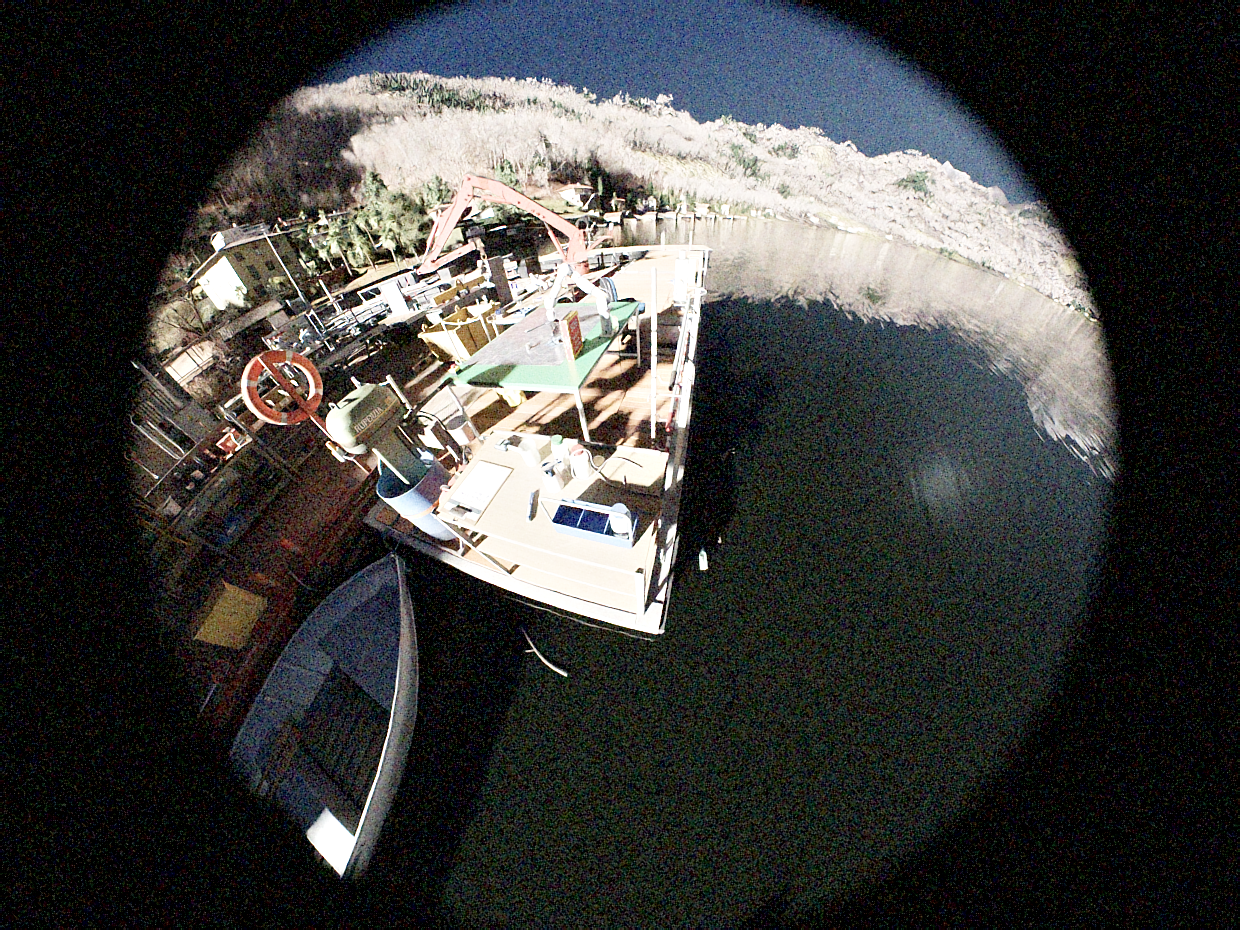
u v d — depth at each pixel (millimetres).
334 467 2679
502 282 5716
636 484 1075
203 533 1722
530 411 2995
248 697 1052
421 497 1532
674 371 1313
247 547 1881
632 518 942
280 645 1424
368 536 2483
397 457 1477
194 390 9326
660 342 3991
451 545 1900
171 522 1125
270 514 2208
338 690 1503
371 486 2490
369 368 4938
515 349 2157
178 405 1672
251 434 1967
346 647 1540
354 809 886
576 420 2808
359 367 5151
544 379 1740
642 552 880
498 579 1709
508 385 1778
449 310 4565
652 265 9047
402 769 1169
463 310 4393
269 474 2175
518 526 979
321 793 840
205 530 1621
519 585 1678
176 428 2404
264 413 1446
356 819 821
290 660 1329
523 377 1791
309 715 1308
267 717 1031
